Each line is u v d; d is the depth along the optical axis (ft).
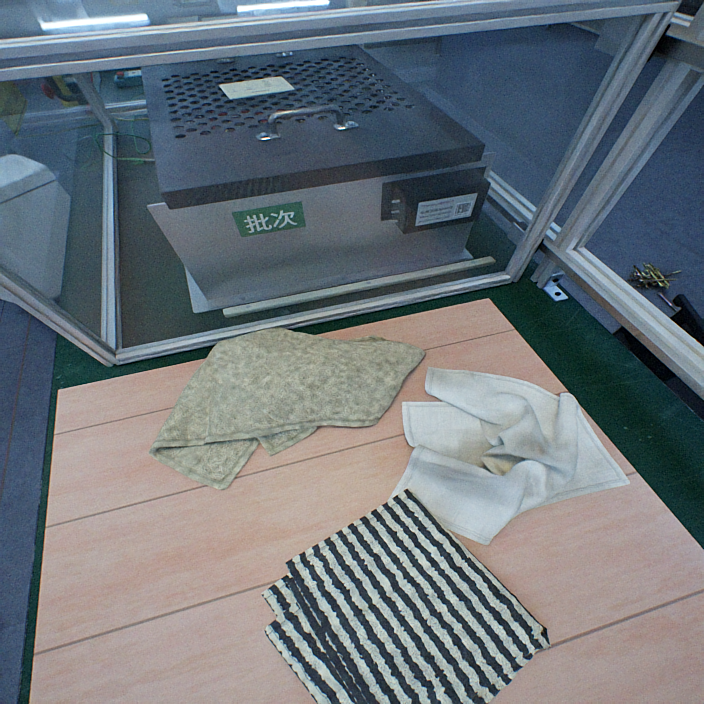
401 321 2.098
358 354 1.772
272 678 1.207
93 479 1.598
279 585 1.347
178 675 1.215
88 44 0.837
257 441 1.674
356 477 1.585
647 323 1.656
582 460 1.607
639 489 1.537
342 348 1.788
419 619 1.251
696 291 5.590
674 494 1.525
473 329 2.055
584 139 1.447
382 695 1.141
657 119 1.347
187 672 1.219
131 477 1.601
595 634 1.259
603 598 1.319
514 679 1.195
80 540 1.458
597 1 1.029
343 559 1.361
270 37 0.922
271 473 1.601
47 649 1.260
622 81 1.263
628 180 1.595
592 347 1.972
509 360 1.928
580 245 1.941
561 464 1.470
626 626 1.271
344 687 1.172
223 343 1.797
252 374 1.697
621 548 1.410
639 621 1.278
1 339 5.258
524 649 1.192
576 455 1.526
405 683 1.157
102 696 1.188
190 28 0.865
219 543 1.443
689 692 1.170
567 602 1.313
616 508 1.494
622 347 1.969
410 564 1.347
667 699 1.162
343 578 1.324
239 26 0.878
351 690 1.158
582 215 1.805
